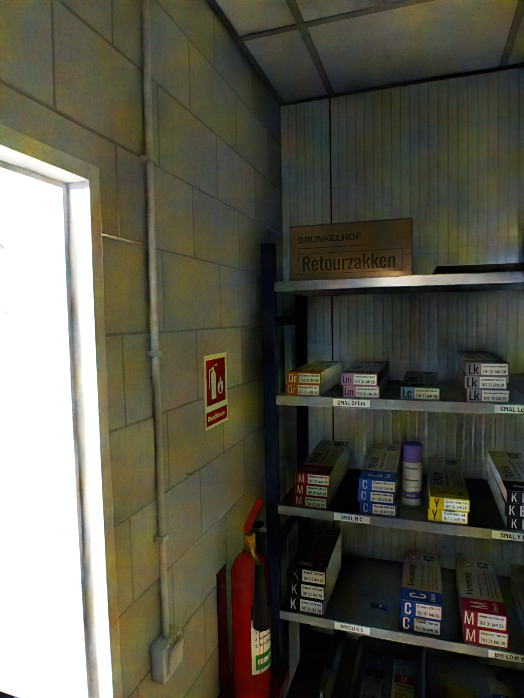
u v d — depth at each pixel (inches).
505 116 64.15
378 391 55.46
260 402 65.72
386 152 69.61
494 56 60.63
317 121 72.60
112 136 34.31
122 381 35.67
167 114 41.65
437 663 69.73
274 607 61.15
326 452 67.96
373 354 72.27
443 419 69.56
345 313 73.24
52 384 34.15
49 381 34.22
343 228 57.65
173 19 42.47
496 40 57.02
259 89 64.82
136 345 37.39
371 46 58.21
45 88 28.13
